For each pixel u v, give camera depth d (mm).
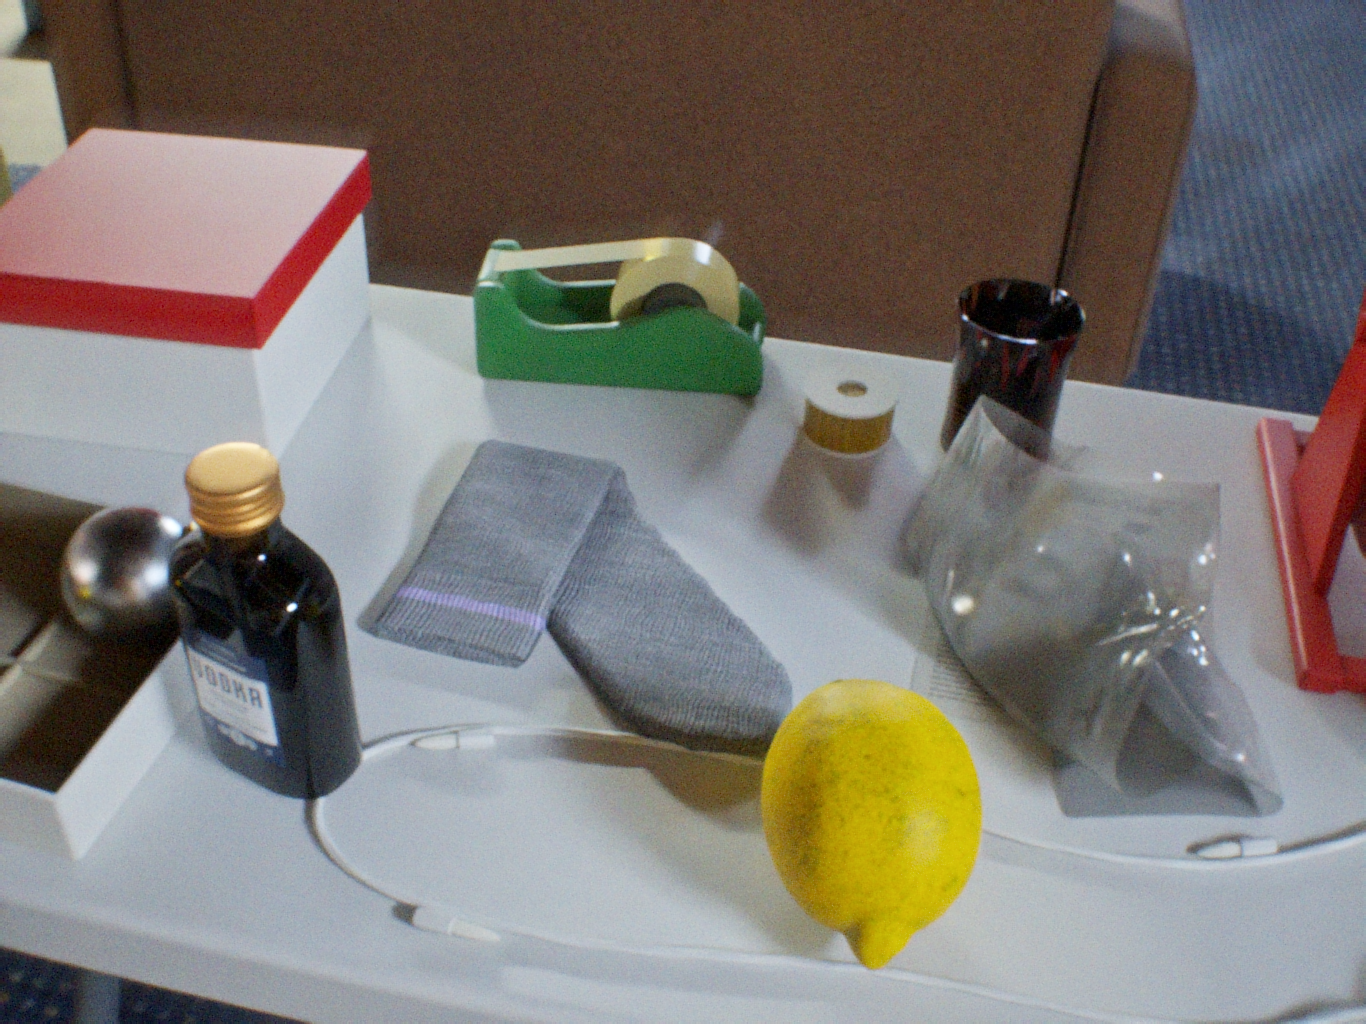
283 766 544
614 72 1738
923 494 725
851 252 1814
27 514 661
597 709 603
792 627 646
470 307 850
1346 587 678
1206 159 2823
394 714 597
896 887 478
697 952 507
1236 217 2628
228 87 1855
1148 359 2228
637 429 760
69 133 1942
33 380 715
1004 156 1701
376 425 755
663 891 532
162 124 1908
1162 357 2234
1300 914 529
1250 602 668
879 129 1712
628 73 1736
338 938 510
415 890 528
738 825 557
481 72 1774
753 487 724
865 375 760
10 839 534
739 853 547
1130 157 1664
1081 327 698
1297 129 2968
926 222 1770
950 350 1868
